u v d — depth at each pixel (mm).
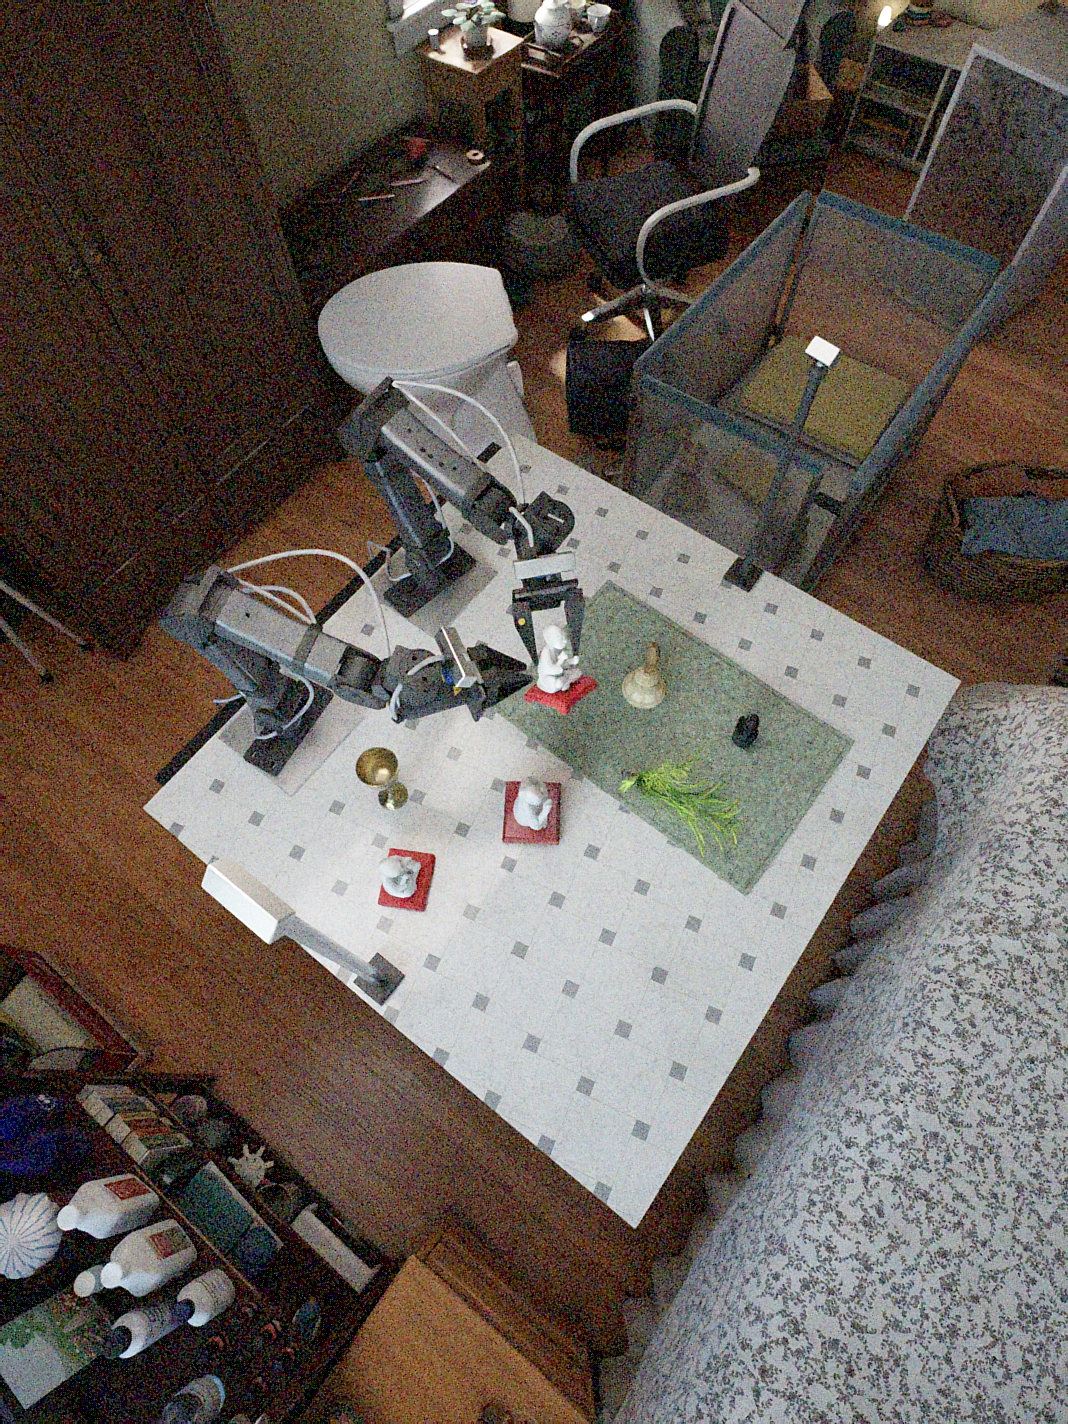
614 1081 1183
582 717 1440
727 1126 1907
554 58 2832
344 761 1415
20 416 1811
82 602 2245
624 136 3697
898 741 1413
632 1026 1217
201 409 2226
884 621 2513
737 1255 1261
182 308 2001
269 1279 1442
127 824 2264
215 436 2322
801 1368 1066
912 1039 1273
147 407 2071
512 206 3475
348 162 2876
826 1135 1261
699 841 1337
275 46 2414
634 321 3134
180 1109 1769
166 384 2080
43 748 2373
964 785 1683
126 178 1713
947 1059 1232
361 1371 1274
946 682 1463
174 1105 1772
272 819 1370
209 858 1342
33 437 1864
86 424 1960
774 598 1548
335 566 2642
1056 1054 1228
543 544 1152
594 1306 1754
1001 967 1287
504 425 2673
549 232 3278
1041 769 1481
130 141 1677
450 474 1185
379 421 1186
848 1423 1034
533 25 2968
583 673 1479
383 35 2699
